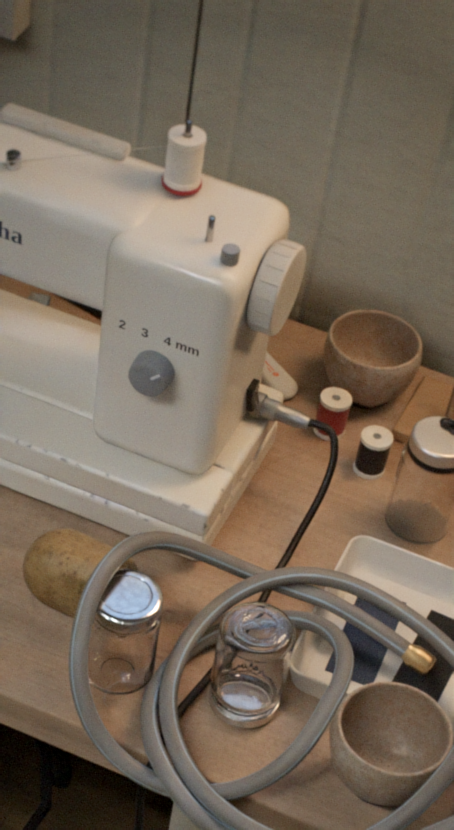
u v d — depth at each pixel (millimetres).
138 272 1214
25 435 1358
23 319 1460
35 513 1395
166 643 1312
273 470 1460
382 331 1539
